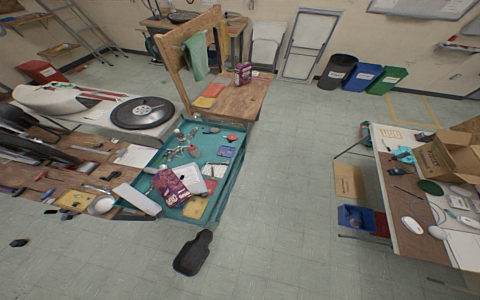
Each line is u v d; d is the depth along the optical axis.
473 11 1.899
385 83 2.650
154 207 0.758
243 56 3.027
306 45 2.532
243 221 1.529
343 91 2.927
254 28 2.425
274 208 1.613
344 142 2.181
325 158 2.009
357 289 1.260
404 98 2.865
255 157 1.978
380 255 1.404
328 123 2.397
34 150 0.881
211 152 1.101
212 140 1.165
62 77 2.671
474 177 0.938
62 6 2.665
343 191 1.728
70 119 1.315
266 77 1.648
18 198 1.579
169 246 1.385
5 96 2.184
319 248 1.418
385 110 2.637
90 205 0.990
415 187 1.058
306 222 1.545
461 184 1.086
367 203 1.681
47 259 1.300
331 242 1.450
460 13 1.927
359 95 2.869
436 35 2.164
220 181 0.974
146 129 1.279
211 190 0.935
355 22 2.223
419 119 2.531
